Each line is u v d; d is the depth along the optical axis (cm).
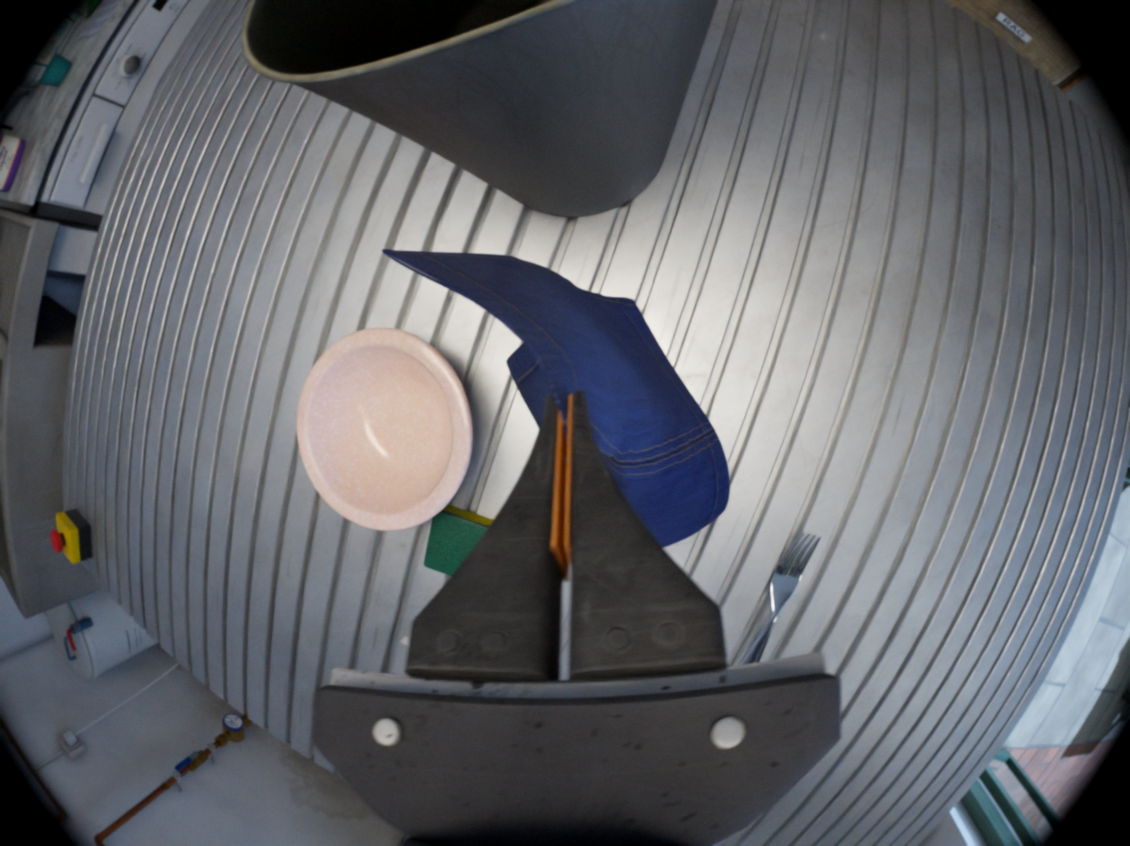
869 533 40.2
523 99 18.9
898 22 33.7
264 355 48.3
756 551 42.1
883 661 40.7
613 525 11.0
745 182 39.5
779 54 37.3
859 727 41.5
